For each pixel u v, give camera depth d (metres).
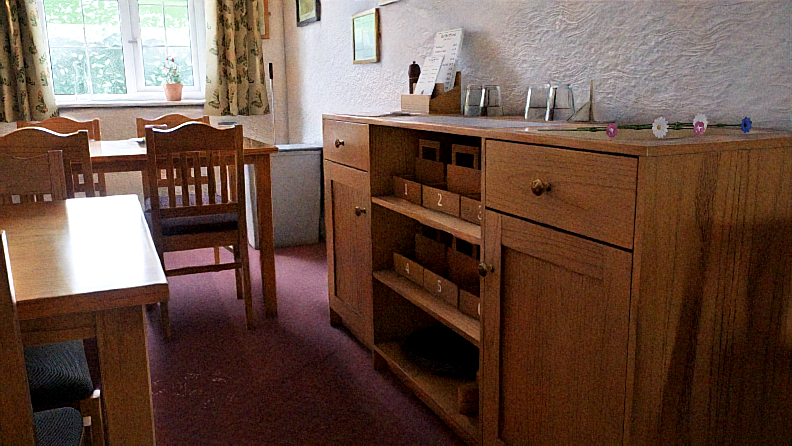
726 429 1.272
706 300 1.190
